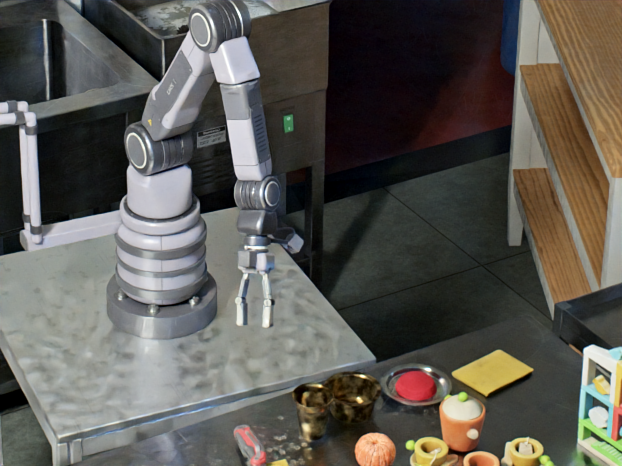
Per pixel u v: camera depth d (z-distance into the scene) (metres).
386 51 6.456
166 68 4.425
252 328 3.323
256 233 2.969
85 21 4.583
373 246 5.244
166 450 2.997
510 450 2.934
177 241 3.249
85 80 4.486
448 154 5.751
